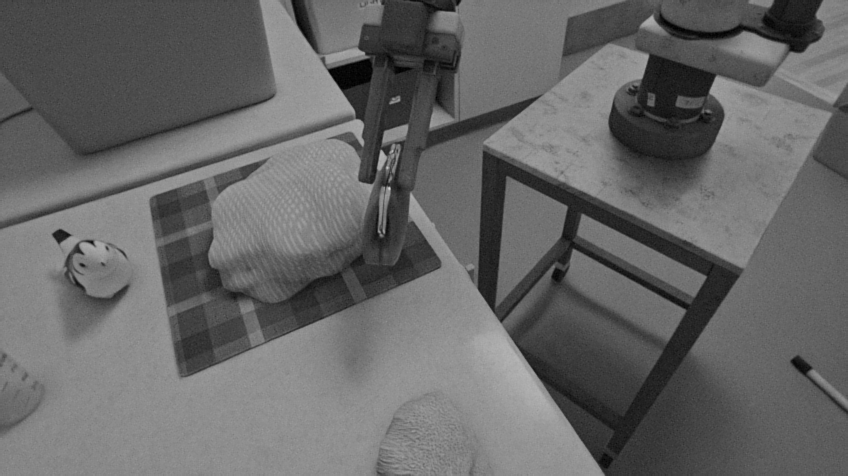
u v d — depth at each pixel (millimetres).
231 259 519
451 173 1953
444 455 385
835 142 1830
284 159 608
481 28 1771
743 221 678
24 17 576
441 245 579
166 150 725
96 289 512
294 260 513
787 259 1602
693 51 665
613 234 1705
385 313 518
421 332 501
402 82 1831
